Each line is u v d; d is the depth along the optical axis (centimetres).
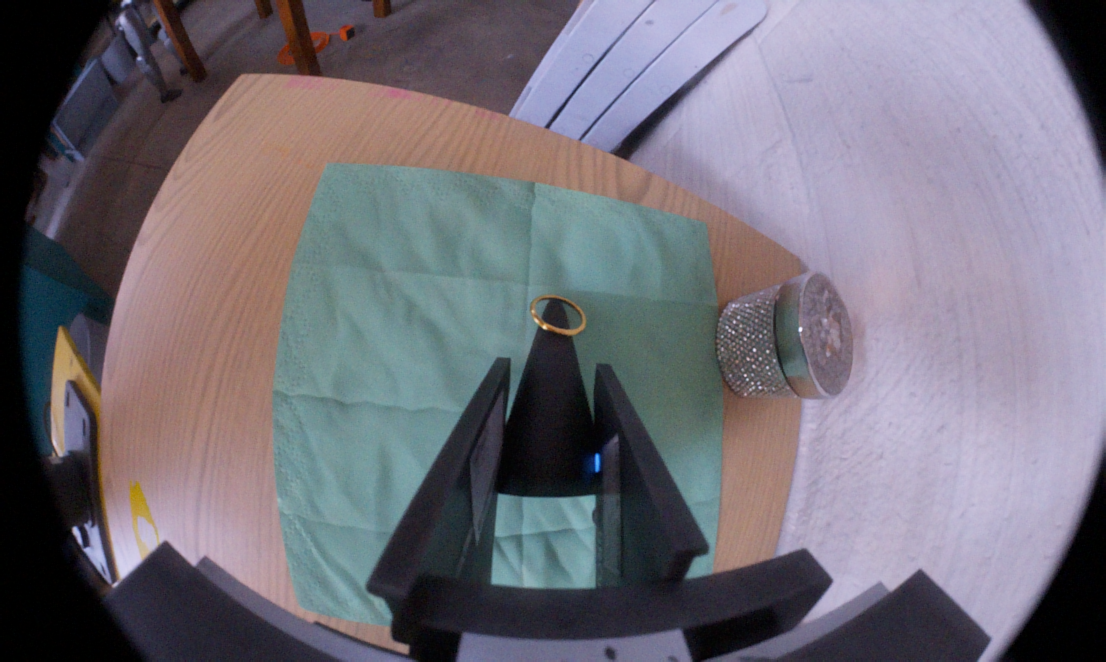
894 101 11.4
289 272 9.0
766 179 25.0
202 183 7.7
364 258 10.0
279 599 5.6
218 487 6.0
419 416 9.6
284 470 7.4
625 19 32.6
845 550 9.9
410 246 10.7
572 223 13.0
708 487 12.5
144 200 46.6
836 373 10.3
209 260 7.6
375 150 11.0
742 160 29.4
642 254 13.8
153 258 6.1
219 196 8.0
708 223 15.9
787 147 23.2
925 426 8.7
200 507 5.3
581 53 39.7
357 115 11.0
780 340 10.5
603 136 56.7
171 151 53.7
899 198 12.1
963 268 7.8
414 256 10.6
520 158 13.1
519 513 9.8
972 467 5.3
